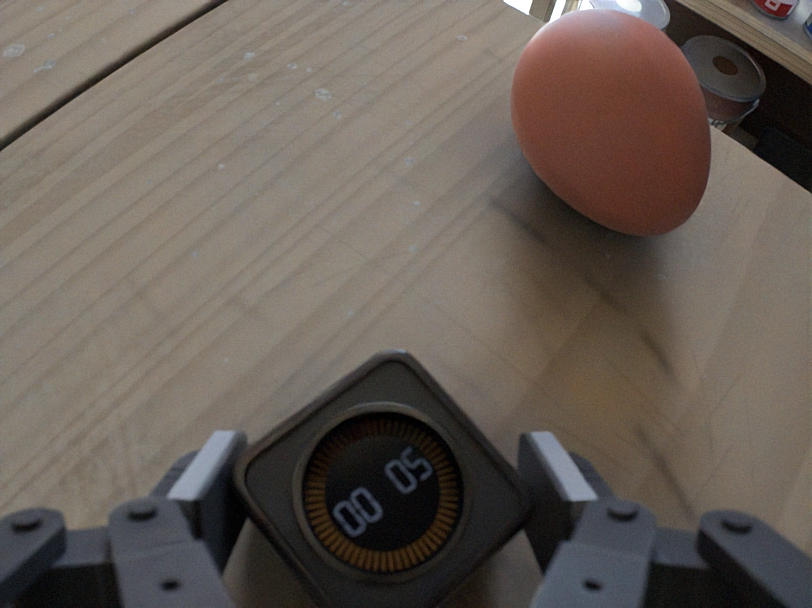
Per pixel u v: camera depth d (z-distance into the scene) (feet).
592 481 0.397
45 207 0.621
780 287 0.655
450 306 0.607
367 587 0.371
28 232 0.606
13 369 0.537
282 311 0.589
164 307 0.580
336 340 0.580
